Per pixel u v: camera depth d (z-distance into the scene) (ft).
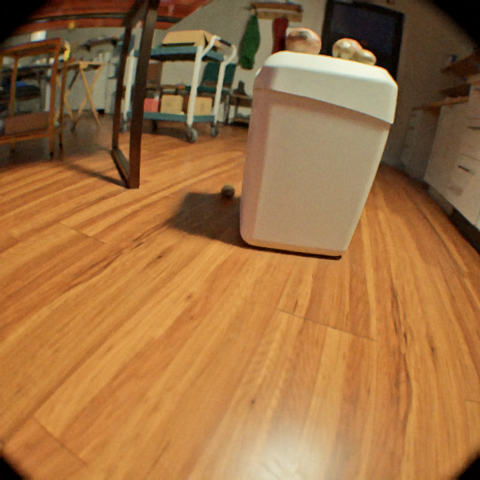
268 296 1.656
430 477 0.652
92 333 1.177
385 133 1.622
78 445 0.691
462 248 3.067
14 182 2.737
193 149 5.154
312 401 1.052
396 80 8.129
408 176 8.191
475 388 1.060
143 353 1.151
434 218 4.065
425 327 1.548
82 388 0.911
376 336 1.447
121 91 3.779
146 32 2.035
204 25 9.869
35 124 3.672
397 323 1.565
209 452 0.803
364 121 1.571
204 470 0.735
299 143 1.671
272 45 9.271
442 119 5.118
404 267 2.252
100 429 0.781
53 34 12.037
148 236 2.050
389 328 1.517
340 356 1.297
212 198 2.924
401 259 2.385
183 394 1.010
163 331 1.291
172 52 4.926
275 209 1.920
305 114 1.568
